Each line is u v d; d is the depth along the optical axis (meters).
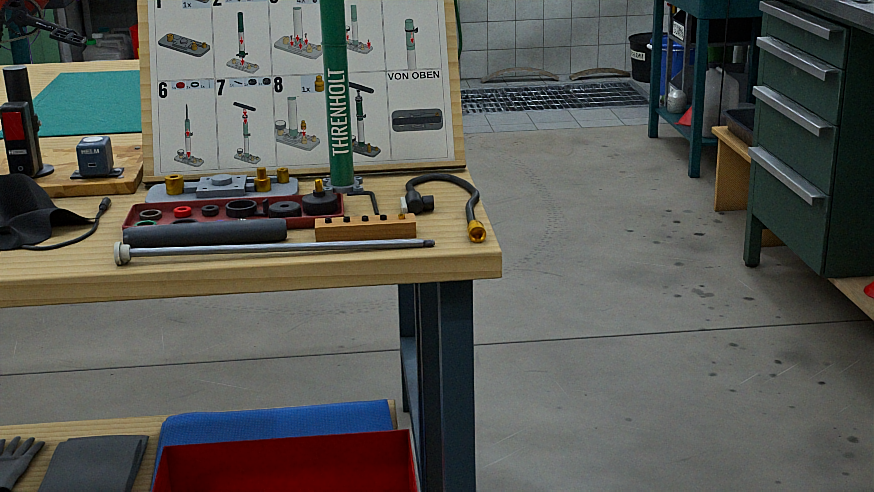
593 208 4.003
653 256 3.557
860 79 2.732
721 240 3.673
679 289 3.307
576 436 2.545
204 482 1.837
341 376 2.850
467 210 1.395
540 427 2.586
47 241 1.356
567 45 6.013
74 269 1.268
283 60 1.579
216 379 2.853
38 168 1.535
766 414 2.614
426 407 1.812
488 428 2.588
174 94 1.563
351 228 1.322
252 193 1.470
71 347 3.052
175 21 1.575
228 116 1.564
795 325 3.057
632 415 2.626
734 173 3.890
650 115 4.805
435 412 1.817
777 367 2.831
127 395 2.786
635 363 2.873
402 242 1.296
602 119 5.157
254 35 1.580
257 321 3.177
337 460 1.844
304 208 1.412
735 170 3.887
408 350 2.530
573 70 6.066
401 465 1.859
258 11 1.585
